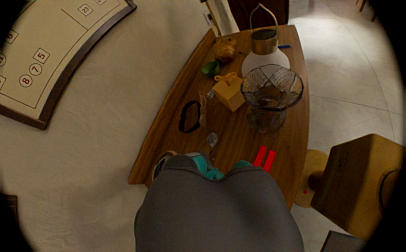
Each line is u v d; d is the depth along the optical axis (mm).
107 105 246
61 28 93
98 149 241
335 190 194
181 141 345
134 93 306
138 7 217
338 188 184
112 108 260
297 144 172
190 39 437
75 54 138
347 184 154
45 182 114
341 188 171
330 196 202
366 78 444
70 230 141
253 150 220
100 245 215
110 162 275
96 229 216
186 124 365
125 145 313
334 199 177
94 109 218
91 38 153
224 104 290
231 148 249
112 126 269
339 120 606
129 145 325
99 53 191
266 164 190
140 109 337
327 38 849
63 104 151
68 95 157
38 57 77
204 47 481
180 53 416
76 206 175
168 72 394
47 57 92
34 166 96
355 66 547
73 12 97
